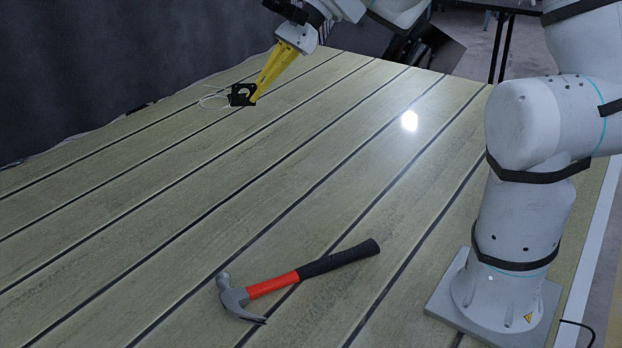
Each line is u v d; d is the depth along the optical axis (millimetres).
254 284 855
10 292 868
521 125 576
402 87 1624
